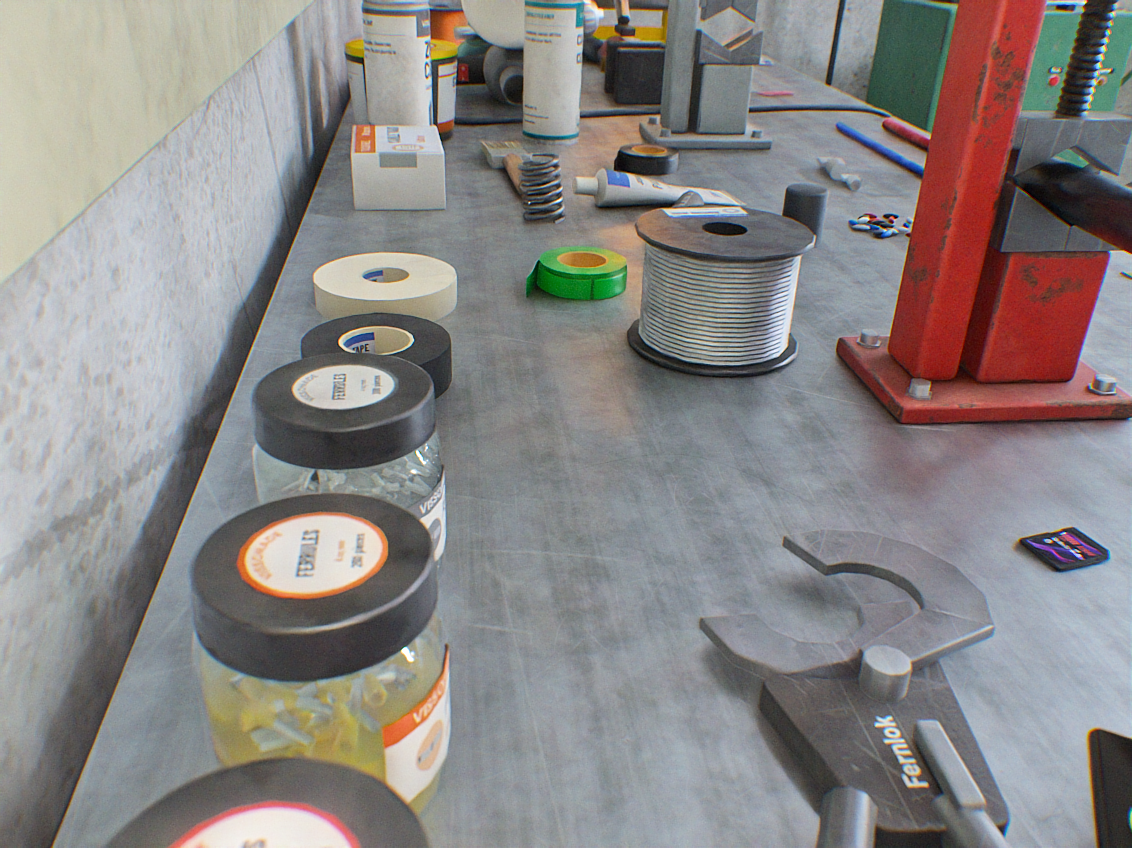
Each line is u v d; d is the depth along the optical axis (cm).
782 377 59.5
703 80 113.4
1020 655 37.8
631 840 29.7
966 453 51.9
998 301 54.4
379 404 35.8
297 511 29.4
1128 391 59.5
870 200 97.0
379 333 57.8
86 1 30.2
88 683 37.8
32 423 33.3
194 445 54.6
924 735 31.1
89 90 30.2
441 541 39.5
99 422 39.7
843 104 144.9
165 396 49.2
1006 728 34.4
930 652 34.9
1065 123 51.5
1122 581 42.3
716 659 37.0
